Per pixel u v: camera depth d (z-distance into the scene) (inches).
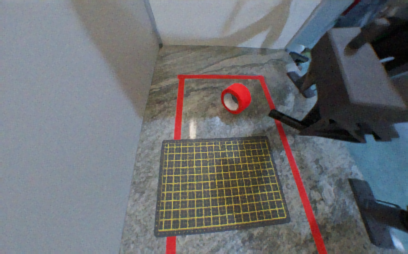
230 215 10.16
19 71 3.97
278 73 19.52
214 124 14.34
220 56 20.62
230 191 11.05
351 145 44.40
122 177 9.76
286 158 12.90
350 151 43.18
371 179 38.68
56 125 5.11
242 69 19.34
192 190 10.92
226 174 11.73
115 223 8.55
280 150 13.29
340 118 3.02
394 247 9.31
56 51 5.13
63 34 5.41
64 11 5.43
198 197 10.68
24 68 4.10
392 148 44.83
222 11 16.46
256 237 9.60
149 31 16.28
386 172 40.10
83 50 6.47
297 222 10.21
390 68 4.64
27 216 4.04
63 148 5.37
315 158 13.07
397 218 8.62
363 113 2.57
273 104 16.31
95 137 7.24
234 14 16.89
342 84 2.79
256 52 21.97
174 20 17.34
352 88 2.56
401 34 3.98
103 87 7.99
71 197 5.61
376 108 2.32
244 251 9.15
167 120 14.24
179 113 14.76
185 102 15.57
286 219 10.18
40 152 4.51
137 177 11.24
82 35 6.39
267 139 13.70
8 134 3.69
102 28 7.84
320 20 44.70
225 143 13.21
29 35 4.22
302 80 17.12
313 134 6.86
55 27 5.07
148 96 15.73
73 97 5.91
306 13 16.83
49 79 4.87
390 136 3.83
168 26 18.16
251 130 14.26
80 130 6.26
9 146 3.71
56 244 4.85
